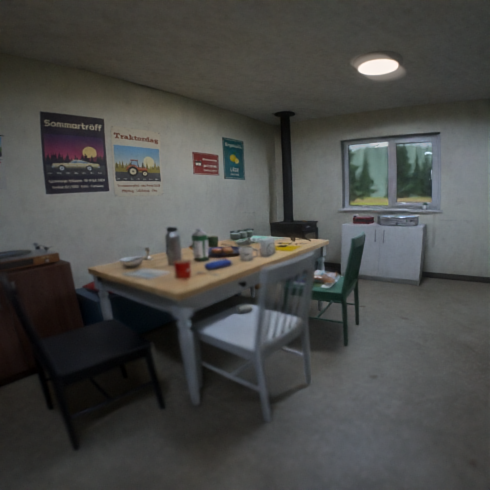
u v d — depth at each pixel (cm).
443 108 289.5
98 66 190.7
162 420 120.3
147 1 121.0
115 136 224.4
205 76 229.4
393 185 345.7
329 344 191.4
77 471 85.7
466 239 302.6
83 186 208.1
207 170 314.8
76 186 203.6
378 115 332.5
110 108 217.2
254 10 136.2
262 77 236.5
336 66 212.5
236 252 197.3
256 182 391.2
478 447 89.0
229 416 124.0
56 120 184.6
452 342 178.0
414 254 300.1
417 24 142.2
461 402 118.4
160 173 265.3
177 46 173.8
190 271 137.7
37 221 183.1
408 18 136.9
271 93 278.6
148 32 152.3
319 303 250.8
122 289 149.1
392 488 77.8
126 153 234.6
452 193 303.3
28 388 136.1
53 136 184.9
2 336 134.1
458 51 169.6
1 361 132.6
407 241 302.2
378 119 333.6
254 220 394.0
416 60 192.0
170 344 197.4
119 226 236.4
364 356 172.6
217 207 333.0
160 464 93.7
